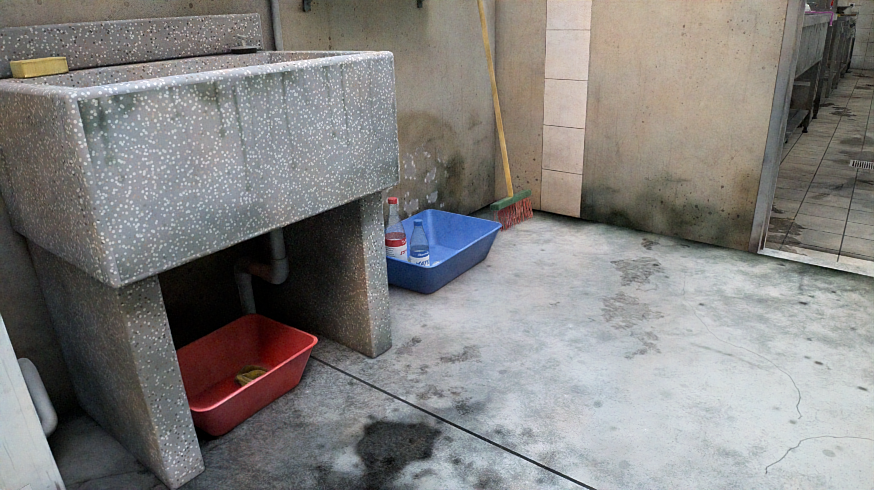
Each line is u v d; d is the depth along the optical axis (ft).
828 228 7.729
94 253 3.027
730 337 5.275
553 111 8.157
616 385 4.679
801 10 6.084
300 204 3.900
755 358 4.941
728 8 6.392
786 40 6.127
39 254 3.927
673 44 6.886
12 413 2.694
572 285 6.401
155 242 3.128
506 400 4.556
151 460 3.786
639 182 7.707
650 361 4.975
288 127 3.688
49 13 3.888
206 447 4.138
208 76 3.180
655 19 6.921
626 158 7.714
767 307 5.767
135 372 3.396
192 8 4.716
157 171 3.055
